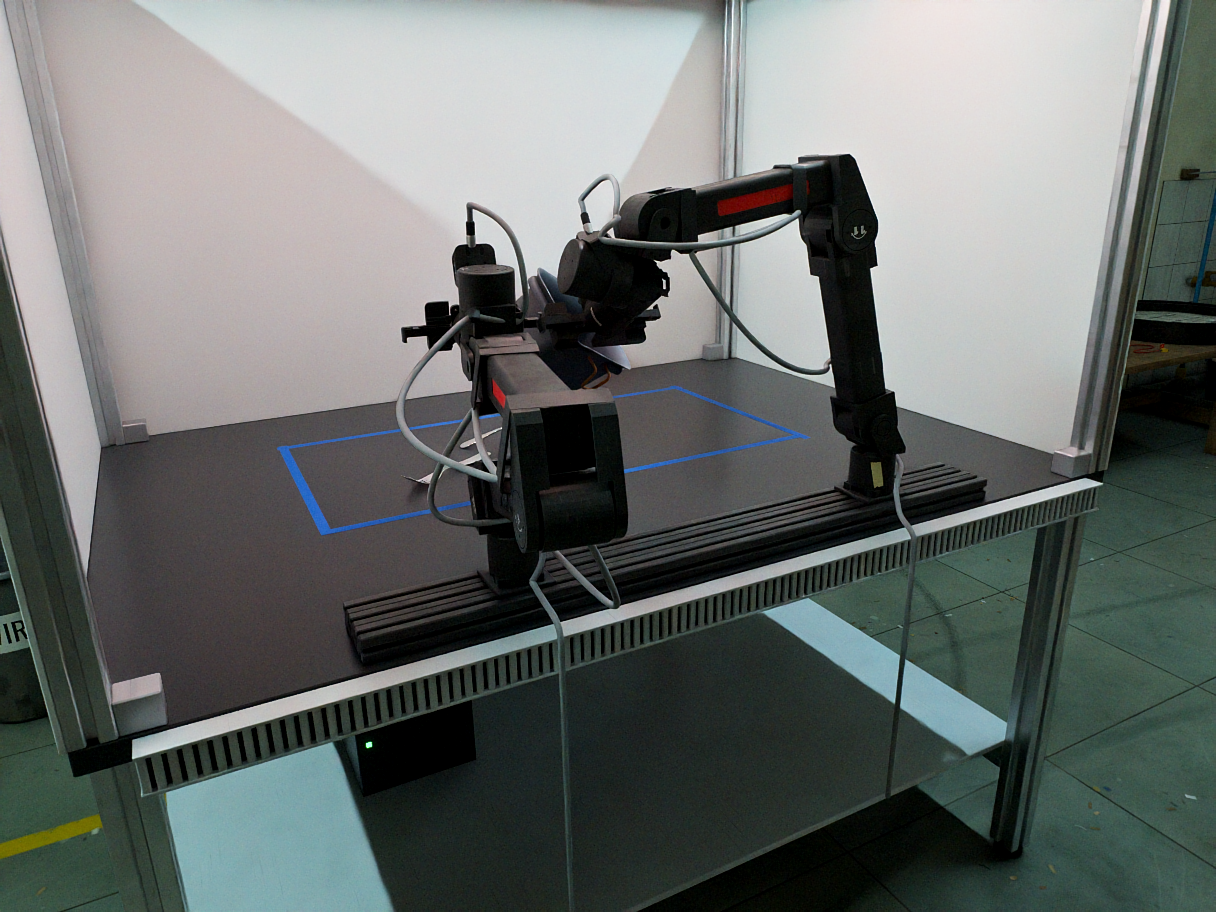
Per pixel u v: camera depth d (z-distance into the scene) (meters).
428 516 1.239
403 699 0.857
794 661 1.816
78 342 1.517
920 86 1.555
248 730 0.788
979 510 1.226
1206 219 4.266
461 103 1.744
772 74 1.898
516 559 0.937
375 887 1.268
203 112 1.541
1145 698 2.061
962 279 1.543
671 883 1.264
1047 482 1.317
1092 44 1.271
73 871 1.617
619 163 1.940
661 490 1.318
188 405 1.665
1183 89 3.918
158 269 1.577
